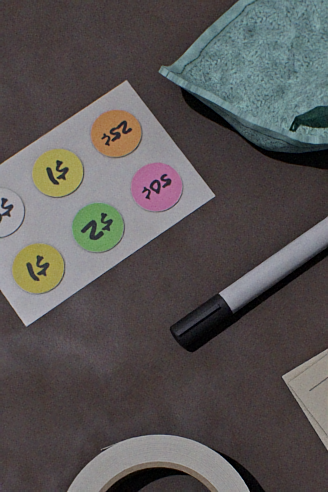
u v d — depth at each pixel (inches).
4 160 21.90
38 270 21.31
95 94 22.19
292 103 21.40
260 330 21.03
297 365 20.86
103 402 20.76
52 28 22.54
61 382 20.86
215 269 21.32
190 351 20.95
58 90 22.23
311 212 21.55
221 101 20.57
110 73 22.29
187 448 19.55
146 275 21.31
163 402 20.74
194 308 21.15
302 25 22.28
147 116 22.05
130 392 20.79
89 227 21.49
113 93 22.17
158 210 21.55
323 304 21.12
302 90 21.48
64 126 22.03
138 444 19.58
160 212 21.58
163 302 21.18
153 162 21.82
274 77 21.82
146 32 22.49
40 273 21.29
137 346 20.99
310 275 21.26
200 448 19.55
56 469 20.48
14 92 22.23
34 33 22.52
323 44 22.18
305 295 21.17
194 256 21.38
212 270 21.31
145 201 21.60
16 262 21.35
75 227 21.50
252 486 20.35
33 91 22.23
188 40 22.43
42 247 21.41
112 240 21.42
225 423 20.63
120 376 20.86
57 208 21.63
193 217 21.57
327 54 22.13
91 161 21.85
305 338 20.98
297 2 22.41
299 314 21.09
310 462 20.44
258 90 21.81
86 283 21.27
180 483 20.39
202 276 21.29
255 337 21.00
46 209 21.63
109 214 21.55
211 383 20.81
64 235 21.50
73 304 21.20
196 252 21.40
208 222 21.54
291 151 21.18
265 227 21.50
